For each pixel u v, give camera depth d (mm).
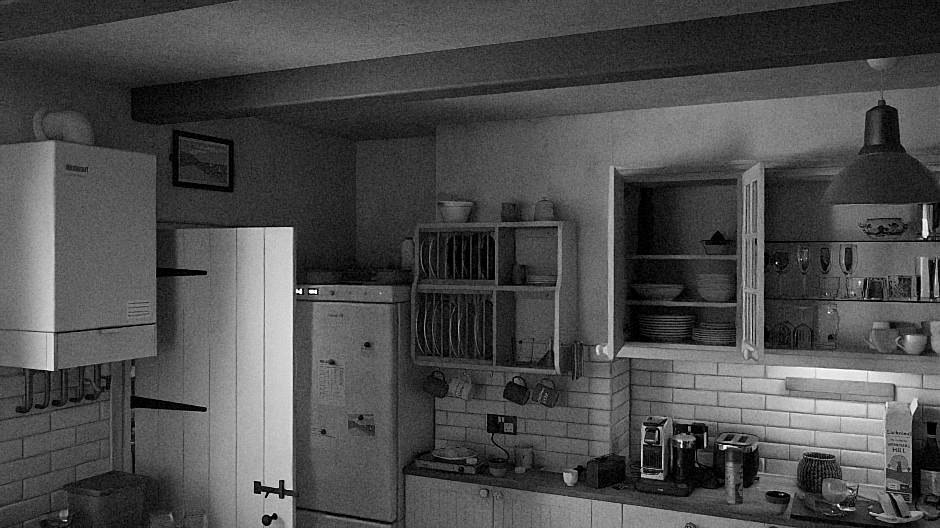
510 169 3674
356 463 3573
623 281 3402
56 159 2428
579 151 3533
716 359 3275
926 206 3010
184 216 3258
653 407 3688
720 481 3300
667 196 3654
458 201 3788
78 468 2804
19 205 2489
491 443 3710
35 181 2457
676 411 3643
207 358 2866
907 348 3021
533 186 3626
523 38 2318
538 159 3615
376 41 2354
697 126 3316
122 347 2652
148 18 2133
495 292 3459
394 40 2343
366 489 3550
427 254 3676
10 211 2507
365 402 3552
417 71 2489
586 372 3514
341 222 4263
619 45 2216
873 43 1948
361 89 2577
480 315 3517
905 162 2437
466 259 3569
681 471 3271
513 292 3634
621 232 3295
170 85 2930
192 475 2897
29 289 2470
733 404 3537
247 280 2787
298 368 3708
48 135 2674
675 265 3639
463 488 3457
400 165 4271
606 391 3475
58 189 2435
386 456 3506
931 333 3017
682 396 3632
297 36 2303
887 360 3010
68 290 2467
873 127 2506
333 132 4076
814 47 2004
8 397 2574
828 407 3373
